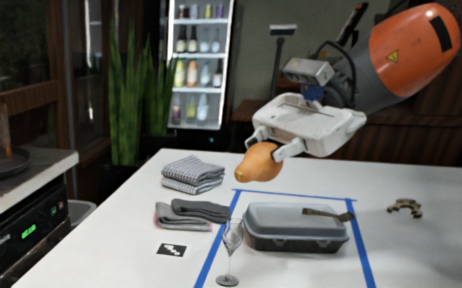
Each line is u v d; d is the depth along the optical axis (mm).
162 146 3765
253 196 1435
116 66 2839
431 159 1812
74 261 1066
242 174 746
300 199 1404
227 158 1828
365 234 1171
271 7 4659
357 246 1111
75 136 2824
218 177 1502
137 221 1272
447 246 1103
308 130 731
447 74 1673
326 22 4571
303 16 4609
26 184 1130
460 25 774
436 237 1148
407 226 1210
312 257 1065
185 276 996
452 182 1515
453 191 1439
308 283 961
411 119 1763
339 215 1056
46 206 1325
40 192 1366
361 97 744
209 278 986
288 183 1541
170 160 1817
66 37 2497
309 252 1079
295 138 748
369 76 734
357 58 745
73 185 2911
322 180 1562
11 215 1207
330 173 1629
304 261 1048
